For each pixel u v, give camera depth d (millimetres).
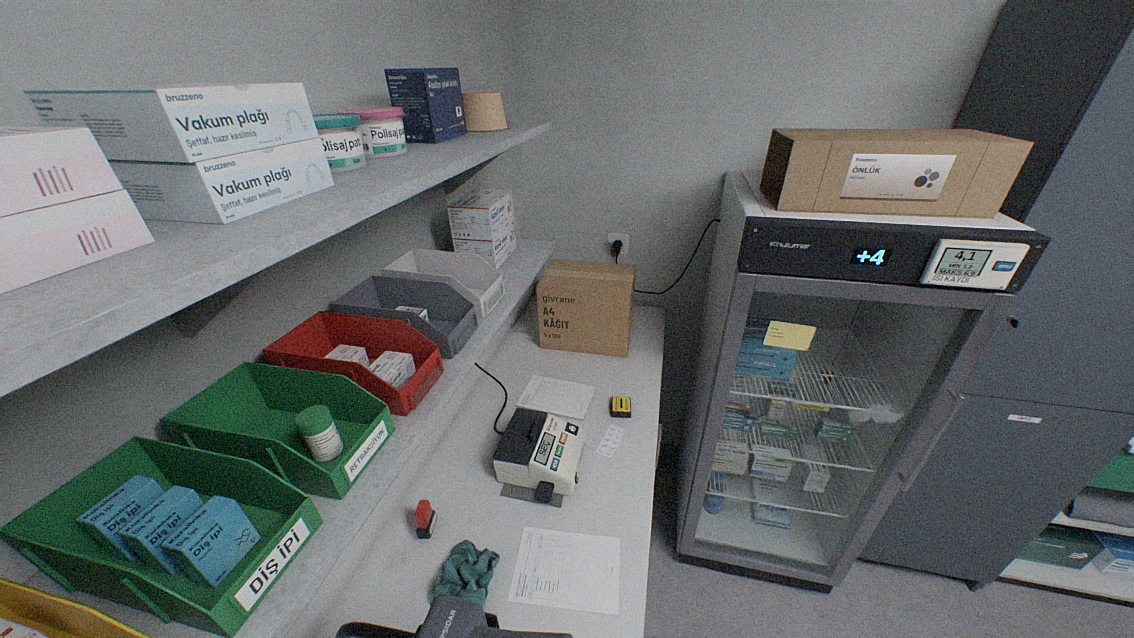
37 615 343
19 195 244
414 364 664
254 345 597
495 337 1447
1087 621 1516
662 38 1279
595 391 1291
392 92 675
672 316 1761
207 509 381
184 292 260
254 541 414
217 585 382
